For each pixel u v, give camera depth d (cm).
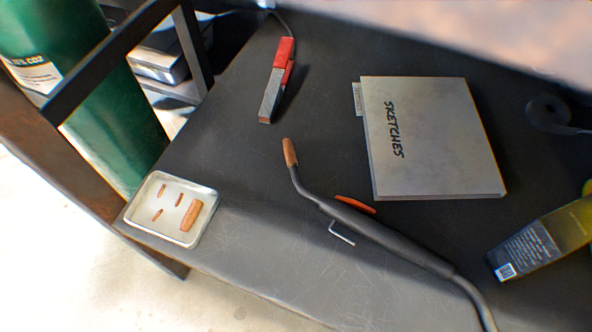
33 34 42.4
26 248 90.7
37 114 34.8
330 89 68.2
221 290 85.3
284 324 80.9
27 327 78.9
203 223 50.6
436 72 70.9
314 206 54.4
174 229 52.0
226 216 53.5
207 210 53.8
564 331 43.0
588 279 46.8
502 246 44.1
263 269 49.0
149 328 80.0
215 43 113.3
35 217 96.1
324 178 57.1
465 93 65.1
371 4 5.6
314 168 58.2
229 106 66.0
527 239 39.1
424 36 5.8
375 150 57.9
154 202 54.6
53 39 44.6
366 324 44.7
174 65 94.8
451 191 53.5
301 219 53.2
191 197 55.1
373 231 48.8
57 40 45.1
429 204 54.3
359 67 71.7
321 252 50.3
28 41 42.8
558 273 47.5
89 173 45.1
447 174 55.2
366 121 63.6
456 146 58.2
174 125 114.6
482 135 59.5
